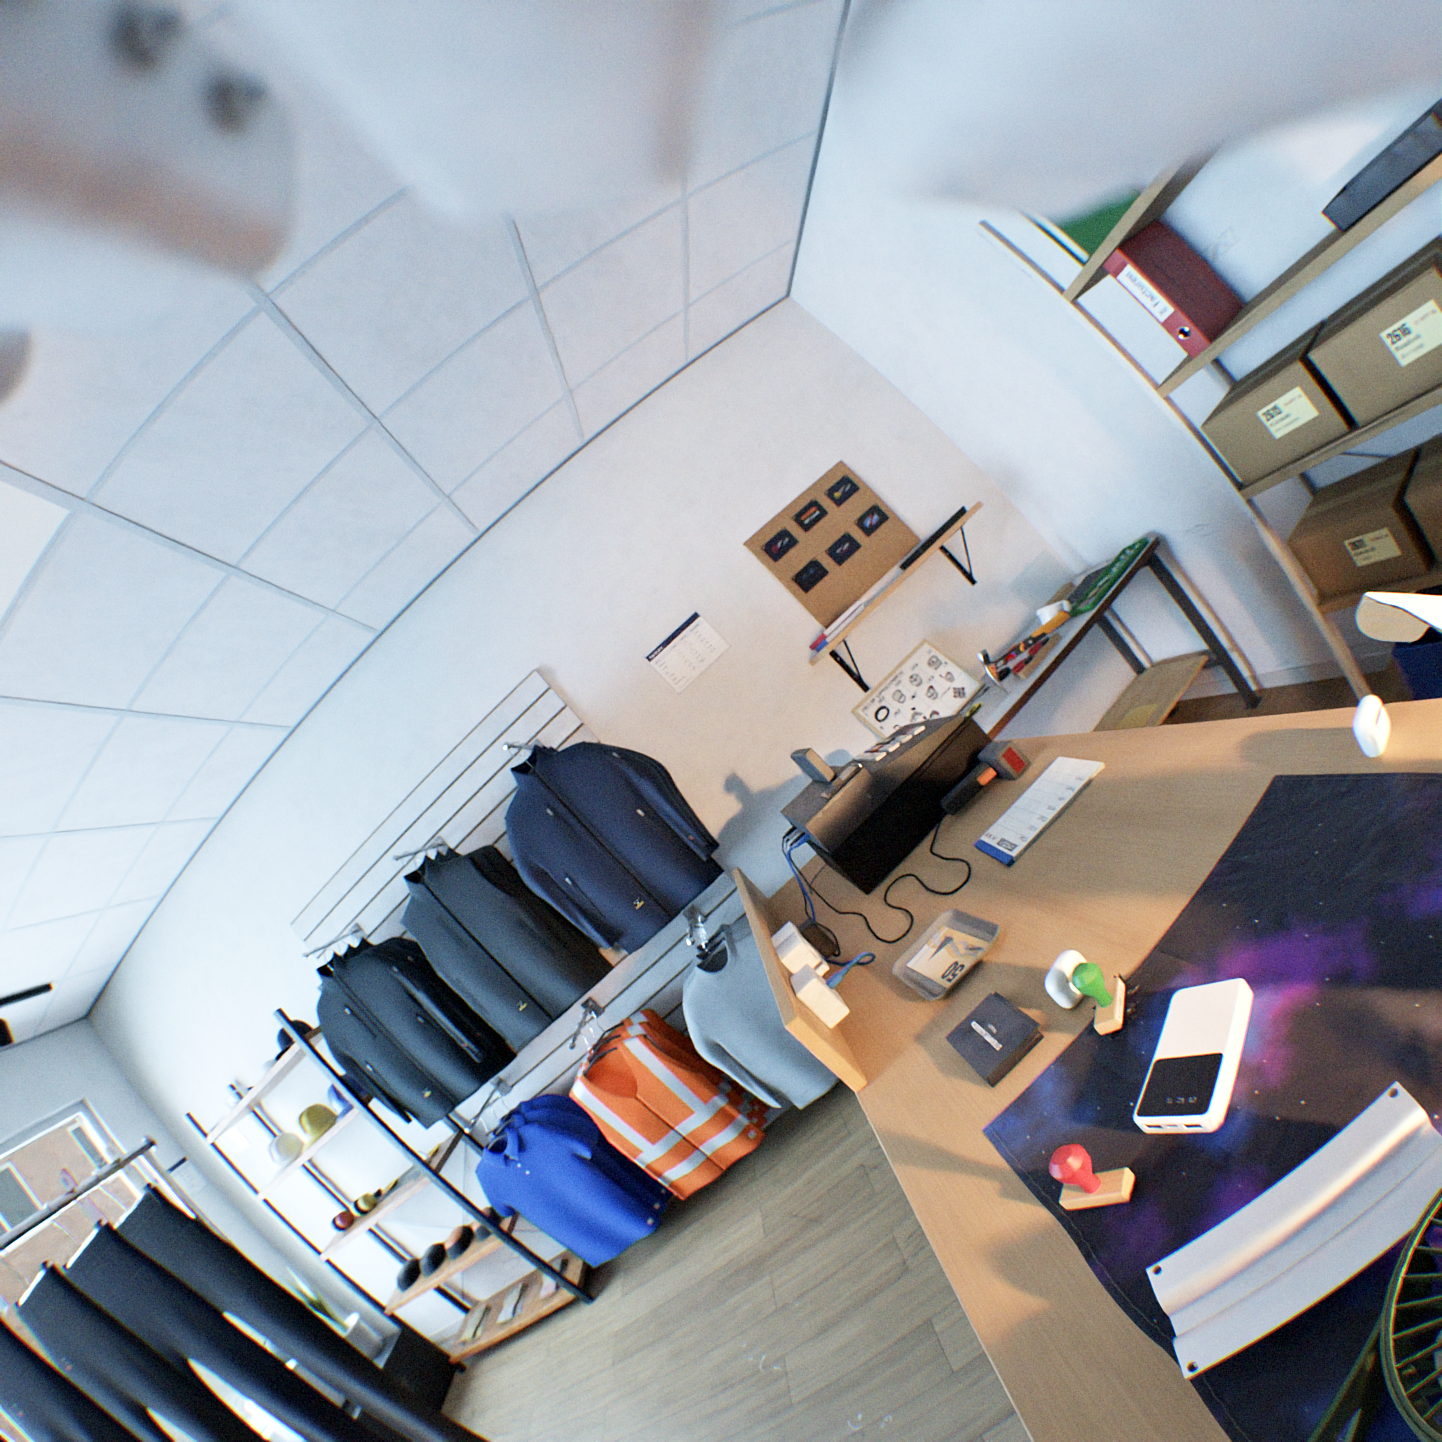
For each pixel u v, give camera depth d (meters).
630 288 1.917
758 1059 2.201
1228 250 1.066
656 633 2.646
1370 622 0.276
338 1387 0.765
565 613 2.637
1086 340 1.710
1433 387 0.679
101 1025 2.436
